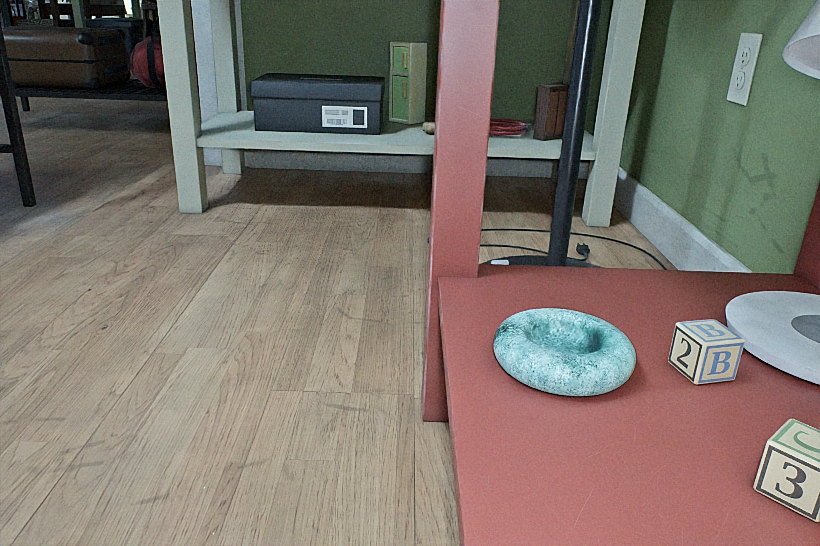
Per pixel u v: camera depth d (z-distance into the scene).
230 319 1.051
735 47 1.140
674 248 1.338
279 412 0.820
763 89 1.046
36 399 0.829
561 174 1.087
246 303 1.108
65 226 1.440
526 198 1.768
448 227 0.709
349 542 0.627
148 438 0.763
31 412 0.803
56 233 1.397
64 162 1.976
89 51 2.333
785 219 0.974
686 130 1.329
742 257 1.094
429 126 1.608
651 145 1.517
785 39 0.989
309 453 0.747
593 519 0.392
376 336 1.013
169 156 2.093
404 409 0.834
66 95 2.311
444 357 0.586
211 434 0.774
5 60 1.439
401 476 0.716
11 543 0.613
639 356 0.578
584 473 0.430
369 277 1.229
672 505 0.405
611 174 1.507
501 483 0.419
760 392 0.529
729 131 1.152
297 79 1.616
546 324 0.581
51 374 0.884
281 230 1.461
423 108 1.768
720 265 1.142
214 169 1.954
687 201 1.313
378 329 1.035
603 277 0.745
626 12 1.371
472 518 0.390
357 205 1.658
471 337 0.601
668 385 0.535
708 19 1.247
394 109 1.768
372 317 1.074
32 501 0.664
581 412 0.495
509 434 0.467
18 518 0.642
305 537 0.631
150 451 0.742
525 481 0.421
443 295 0.686
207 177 1.866
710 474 0.433
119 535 0.626
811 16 0.505
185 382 0.876
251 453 0.744
